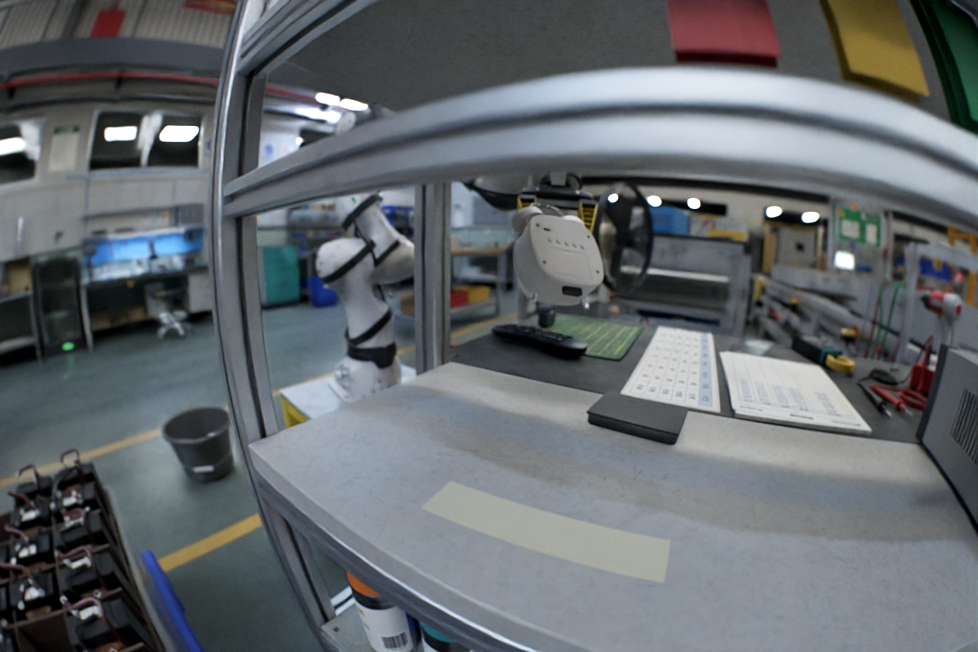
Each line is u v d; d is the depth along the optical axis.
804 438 0.302
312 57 0.274
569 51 0.255
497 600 0.170
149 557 0.609
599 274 0.452
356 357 0.847
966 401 0.127
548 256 0.435
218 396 2.038
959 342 0.422
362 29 0.237
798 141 0.070
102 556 0.275
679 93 0.087
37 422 1.128
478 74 0.313
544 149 0.114
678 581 0.168
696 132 0.087
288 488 0.271
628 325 0.855
